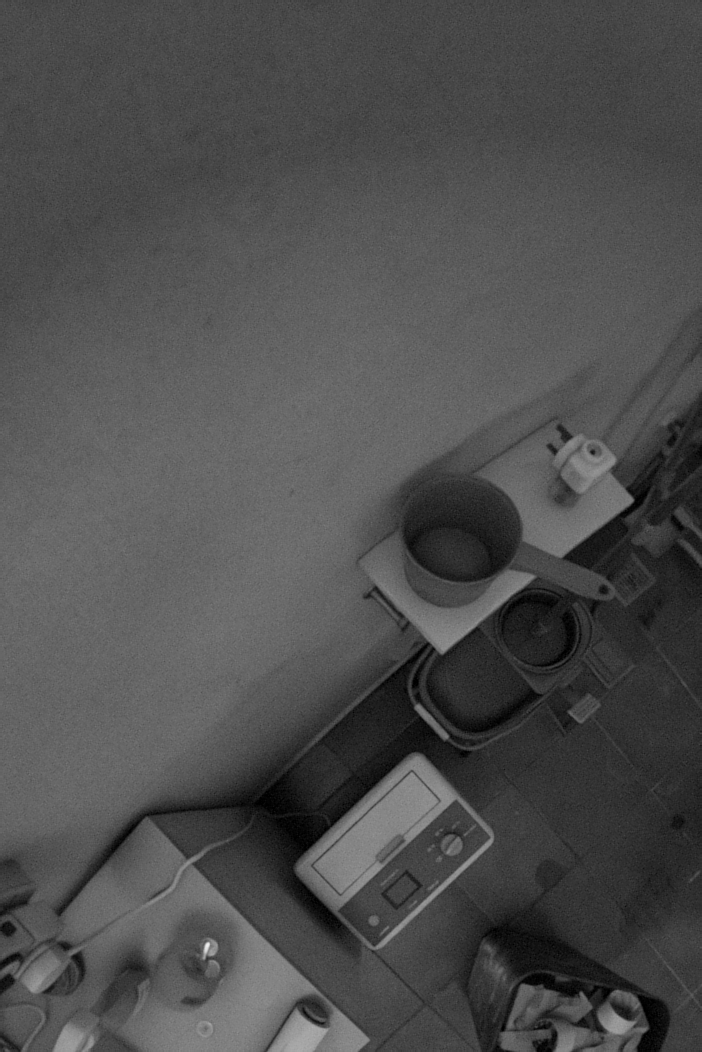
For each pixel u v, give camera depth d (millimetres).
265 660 643
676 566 1563
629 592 1552
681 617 1589
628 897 1692
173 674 474
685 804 1678
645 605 1567
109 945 723
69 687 346
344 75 86
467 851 1062
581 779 1616
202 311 165
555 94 126
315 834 1524
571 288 322
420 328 276
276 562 447
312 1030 733
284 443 302
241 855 966
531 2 73
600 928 1693
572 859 1647
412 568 527
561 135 156
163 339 165
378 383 308
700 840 1703
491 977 1366
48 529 213
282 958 766
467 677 1492
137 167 85
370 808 1069
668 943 1738
